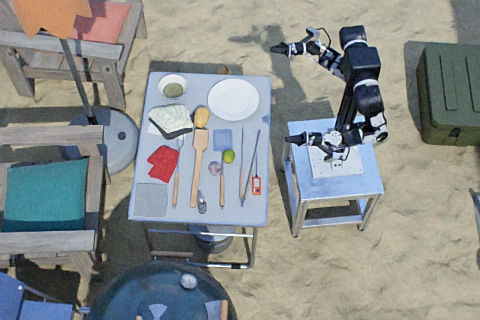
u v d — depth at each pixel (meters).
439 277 3.202
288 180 3.324
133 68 3.876
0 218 3.033
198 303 2.186
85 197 3.047
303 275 3.207
